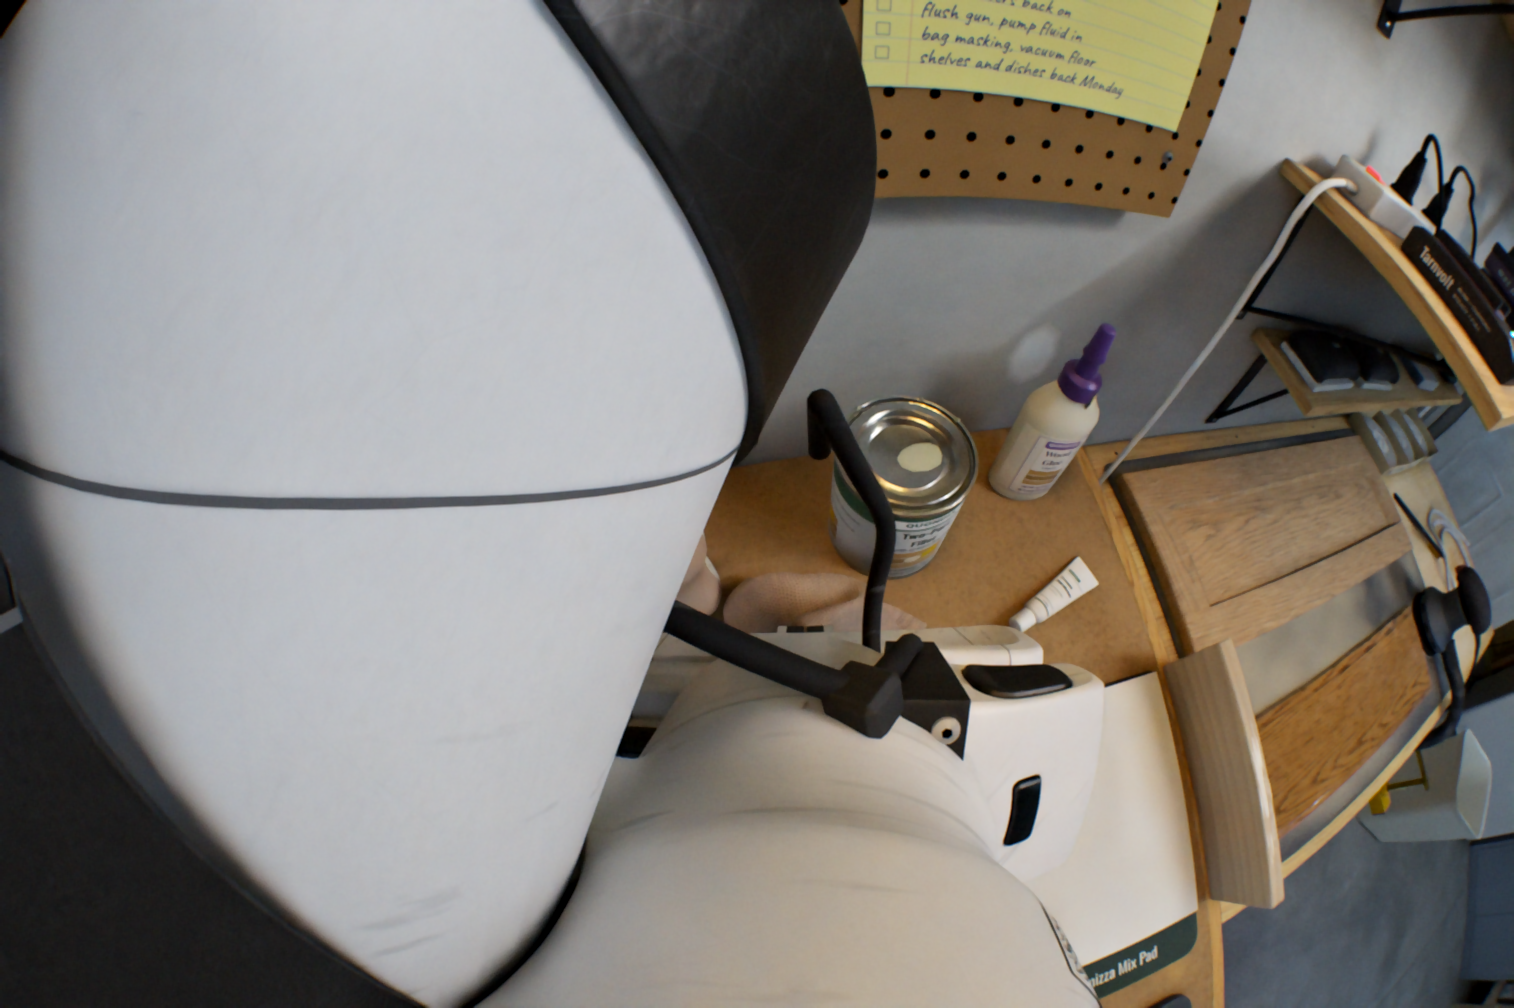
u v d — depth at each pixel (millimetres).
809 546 480
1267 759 371
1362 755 338
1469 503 708
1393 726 340
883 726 86
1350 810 327
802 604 347
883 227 299
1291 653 435
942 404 483
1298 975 657
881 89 194
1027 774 112
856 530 405
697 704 108
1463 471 722
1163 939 282
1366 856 773
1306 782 347
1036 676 127
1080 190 248
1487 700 645
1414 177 126
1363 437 564
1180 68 155
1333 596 441
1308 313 370
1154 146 210
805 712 91
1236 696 301
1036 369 448
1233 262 318
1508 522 510
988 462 511
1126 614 429
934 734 94
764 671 88
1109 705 380
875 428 393
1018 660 168
